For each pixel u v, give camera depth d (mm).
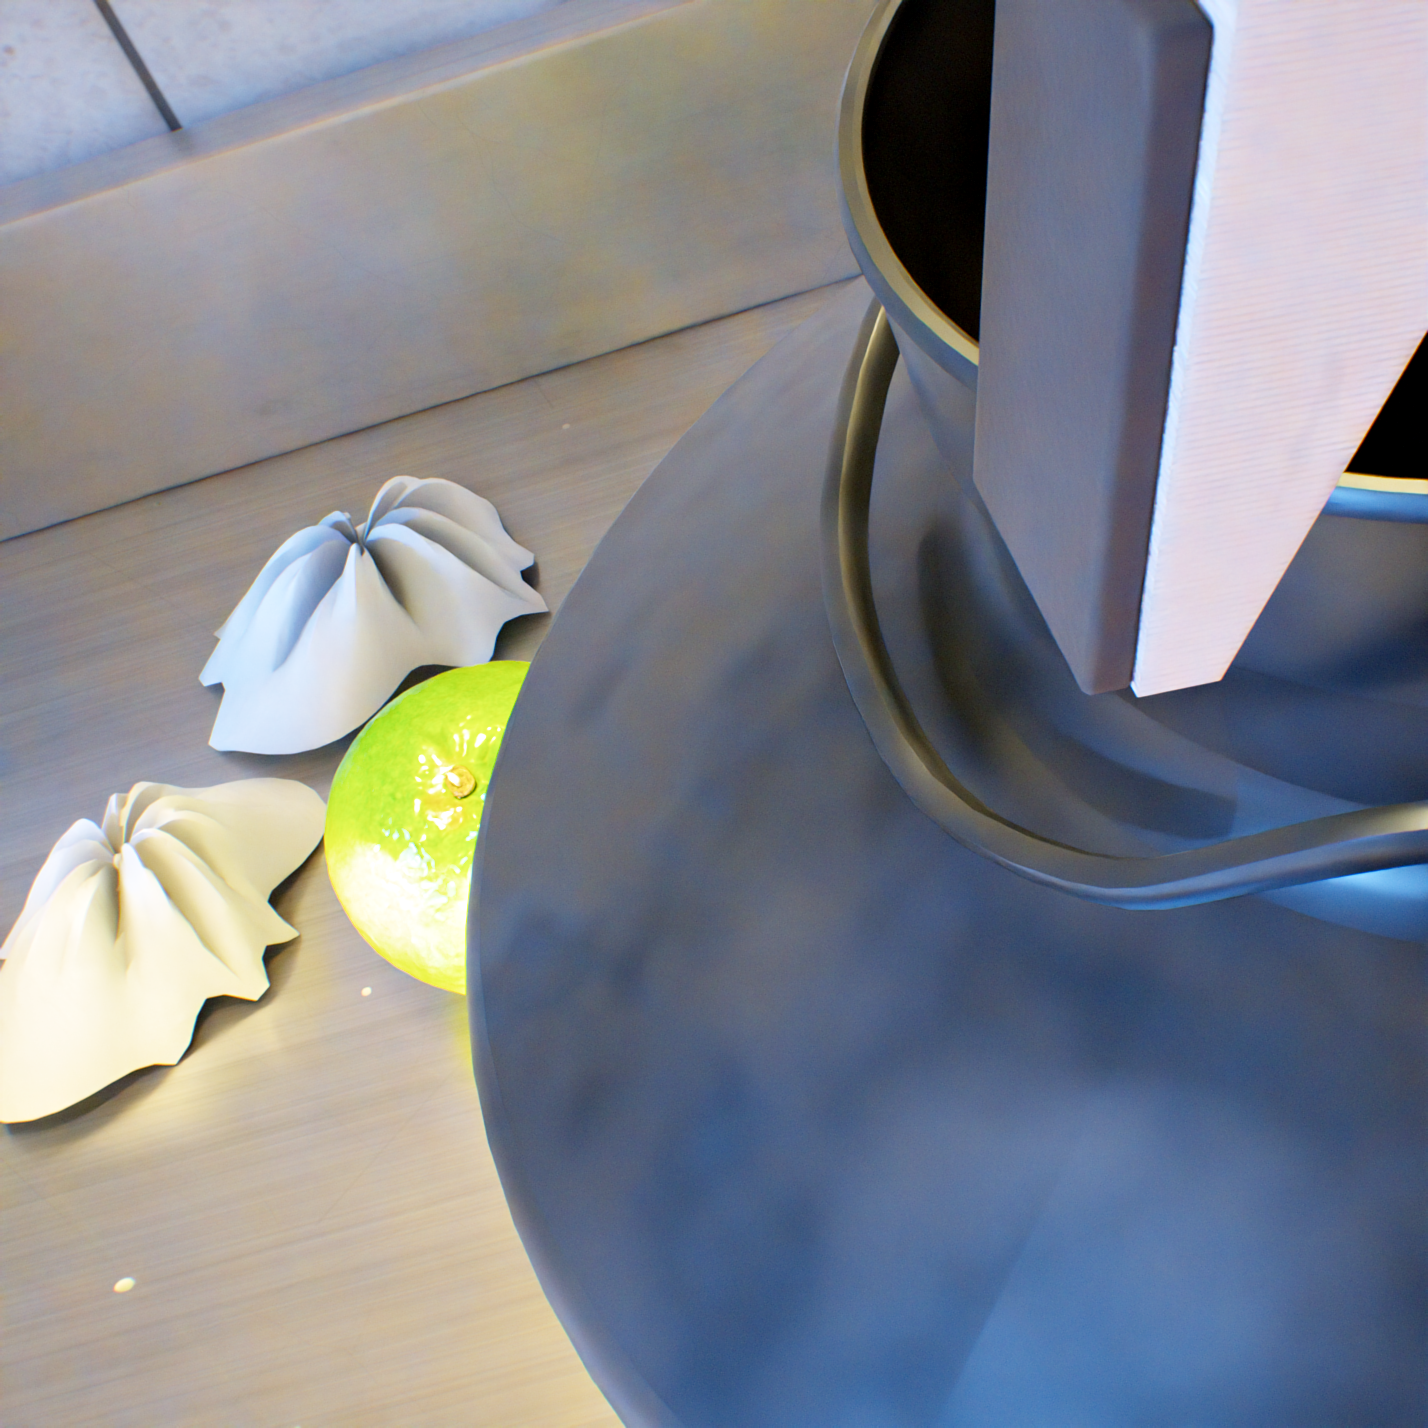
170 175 656
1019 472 104
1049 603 105
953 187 193
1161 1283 169
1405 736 156
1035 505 103
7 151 671
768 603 217
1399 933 165
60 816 652
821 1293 184
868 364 211
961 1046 182
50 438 711
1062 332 95
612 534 257
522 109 655
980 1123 179
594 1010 209
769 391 255
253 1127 566
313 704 627
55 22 646
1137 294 87
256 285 683
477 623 640
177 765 652
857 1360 181
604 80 652
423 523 631
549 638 250
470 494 658
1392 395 318
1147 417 92
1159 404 91
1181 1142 170
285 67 664
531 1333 511
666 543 243
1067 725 183
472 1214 534
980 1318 176
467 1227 532
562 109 657
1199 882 155
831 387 240
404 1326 520
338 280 686
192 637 685
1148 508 95
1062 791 182
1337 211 85
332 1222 543
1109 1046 175
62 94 661
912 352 165
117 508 732
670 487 254
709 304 708
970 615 194
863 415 209
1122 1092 173
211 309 687
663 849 211
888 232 178
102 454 717
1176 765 174
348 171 662
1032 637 185
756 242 695
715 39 648
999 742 187
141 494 730
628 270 696
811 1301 185
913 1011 185
